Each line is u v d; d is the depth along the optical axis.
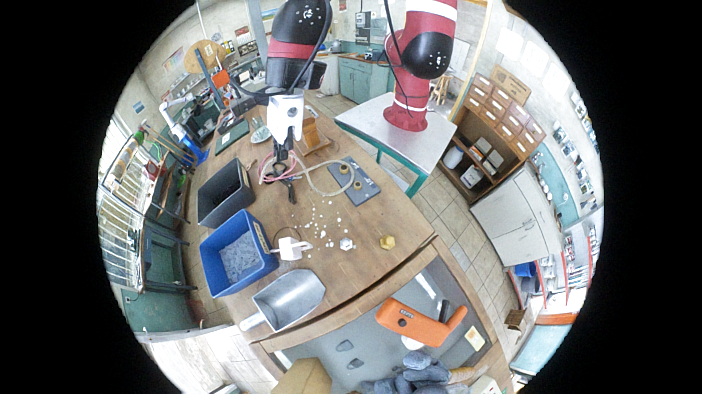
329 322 0.246
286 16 0.063
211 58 0.326
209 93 1.525
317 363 0.179
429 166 0.427
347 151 0.446
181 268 0.794
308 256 0.313
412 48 0.160
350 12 0.889
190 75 0.815
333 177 0.404
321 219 0.351
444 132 0.518
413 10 0.075
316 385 0.114
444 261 0.299
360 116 0.545
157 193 0.844
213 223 0.298
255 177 0.413
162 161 0.853
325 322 0.246
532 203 0.527
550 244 0.340
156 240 0.645
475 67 0.579
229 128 0.571
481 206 1.109
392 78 1.532
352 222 0.348
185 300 0.712
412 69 0.213
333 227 0.343
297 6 0.052
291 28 0.082
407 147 0.463
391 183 0.393
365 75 1.508
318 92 2.514
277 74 0.144
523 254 0.672
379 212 0.357
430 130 0.516
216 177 0.337
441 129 0.527
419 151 0.456
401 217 0.351
